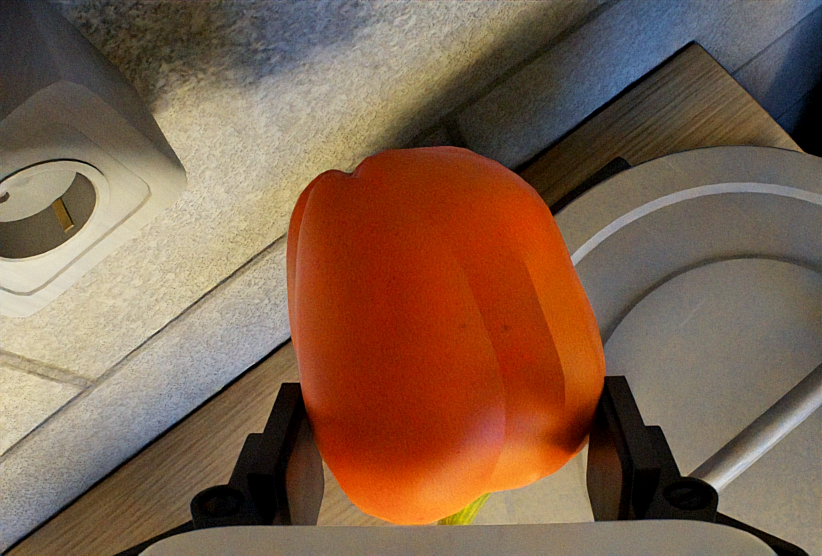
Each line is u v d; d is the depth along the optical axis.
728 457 0.244
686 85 0.534
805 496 0.266
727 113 0.522
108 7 0.241
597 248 0.312
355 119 0.382
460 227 0.158
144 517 0.535
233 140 0.339
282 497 0.152
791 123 0.966
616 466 0.152
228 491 0.149
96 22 0.242
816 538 0.261
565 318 0.161
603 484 0.166
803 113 0.965
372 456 0.158
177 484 0.536
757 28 0.606
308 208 0.174
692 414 0.285
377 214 0.161
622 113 0.539
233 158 0.349
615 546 0.107
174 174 0.257
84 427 0.472
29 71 0.196
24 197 0.245
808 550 0.261
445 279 0.156
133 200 0.256
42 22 0.207
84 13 0.236
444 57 0.383
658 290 0.301
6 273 0.244
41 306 0.268
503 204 0.160
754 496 0.271
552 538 0.109
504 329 0.158
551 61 0.450
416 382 0.155
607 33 0.461
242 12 0.280
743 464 0.242
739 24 0.575
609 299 0.306
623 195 0.313
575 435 0.165
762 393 0.280
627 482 0.146
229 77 0.305
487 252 0.157
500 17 0.382
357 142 0.400
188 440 0.543
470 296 0.157
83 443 0.489
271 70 0.316
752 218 0.301
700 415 0.284
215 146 0.335
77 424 0.463
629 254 0.309
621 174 0.316
